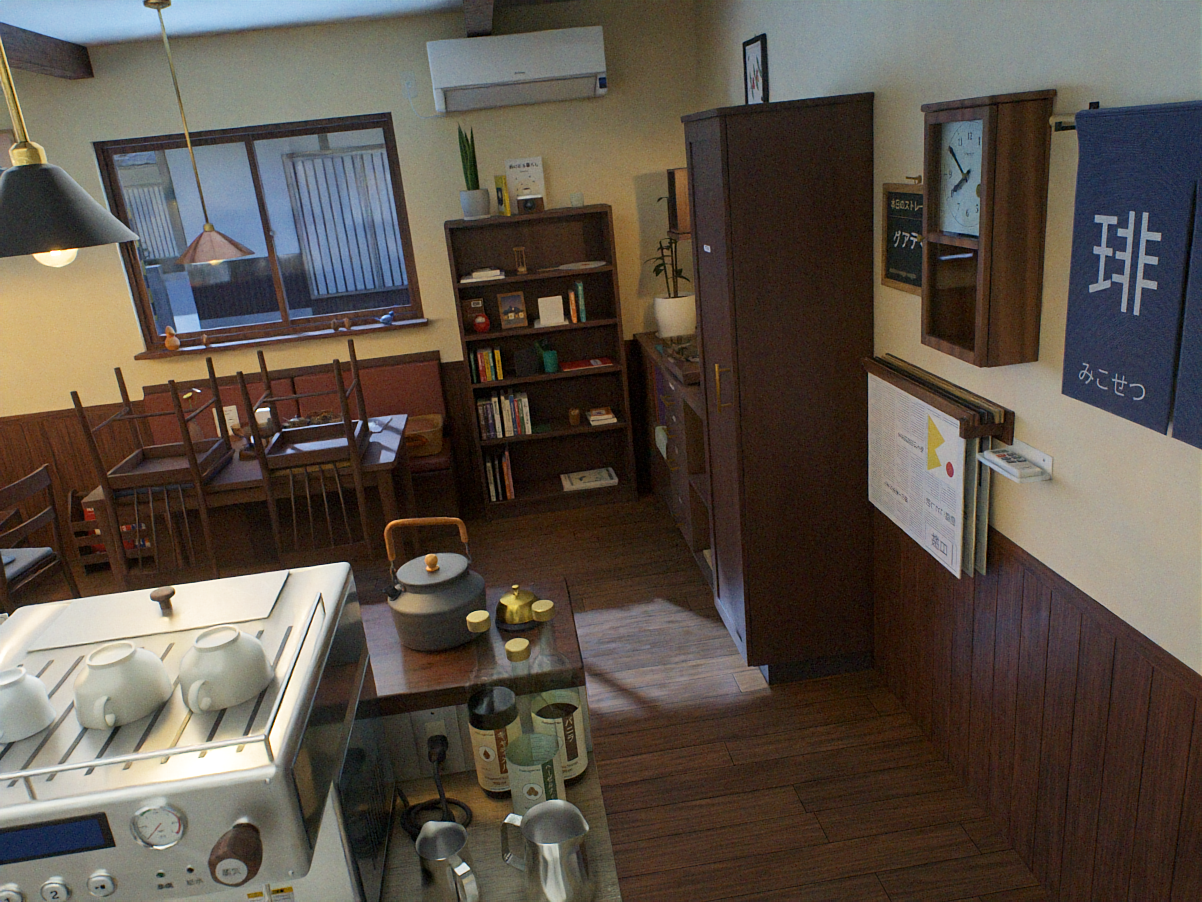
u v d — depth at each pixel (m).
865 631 3.038
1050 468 1.899
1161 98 1.462
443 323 4.645
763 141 2.512
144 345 4.529
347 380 4.607
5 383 4.492
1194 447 1.490
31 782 0.795
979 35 1.955
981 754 2.382
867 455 2.840
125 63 4.123
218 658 0.907
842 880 2.239
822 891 2.213
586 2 4.261
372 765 1.180
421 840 1.151
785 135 2.514
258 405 3.488
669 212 4.398
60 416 4.568
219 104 4.218
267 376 3.707
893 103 2.398
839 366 2.739
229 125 4.250
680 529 4.139
